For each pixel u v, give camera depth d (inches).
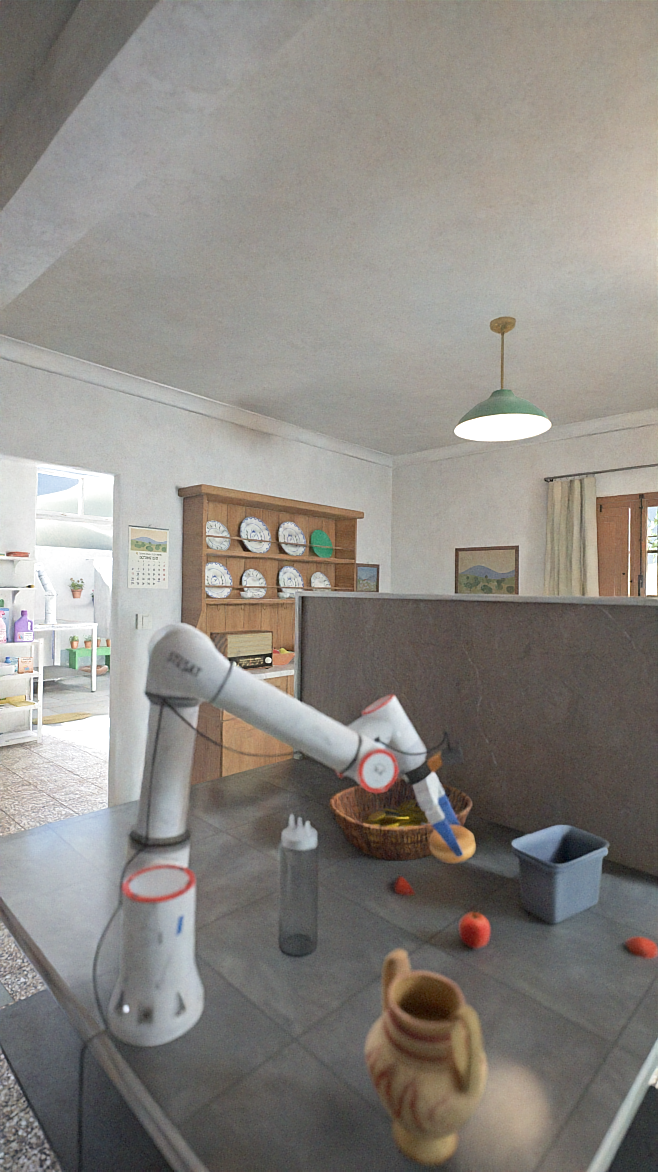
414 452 181.04
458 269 77.87
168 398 126.64
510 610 67.00
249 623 144.21
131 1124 48.88
